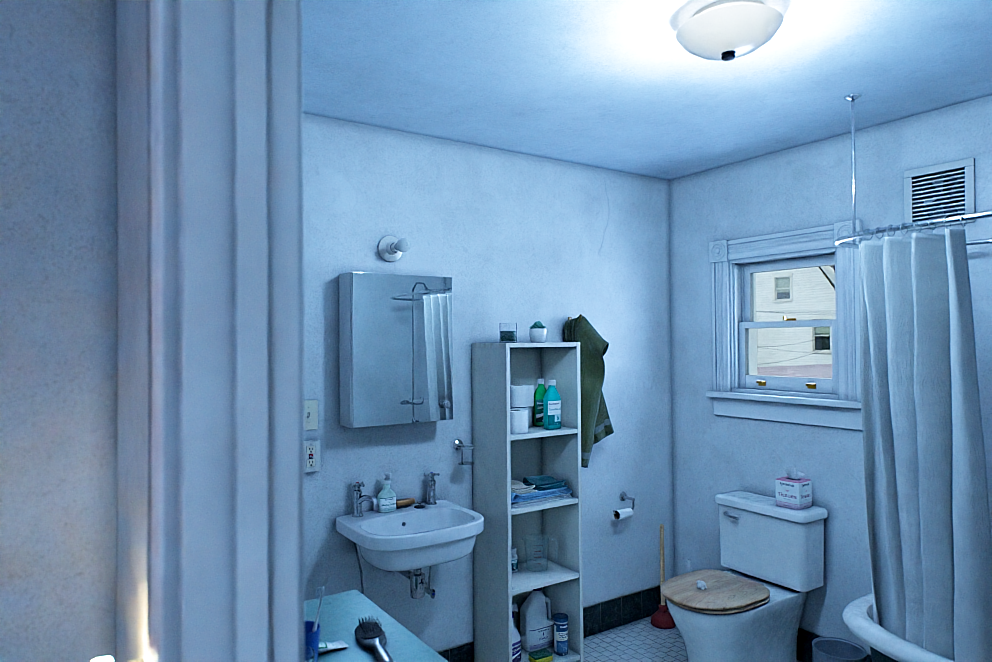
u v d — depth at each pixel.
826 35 2.054
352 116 2.742
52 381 1.245
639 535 3.703
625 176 3.692
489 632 2.984
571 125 2.878
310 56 2.166
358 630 1.616
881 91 2.527
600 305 3.573
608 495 3.581
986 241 2.470
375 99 2.551
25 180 1.228
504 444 2.890
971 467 1.956
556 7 1.860
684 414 3.791
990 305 2.580
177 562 0.719
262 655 0.725
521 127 2.898
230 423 0.722
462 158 3.109
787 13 1.912
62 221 1.258
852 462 3.011
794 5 1.867
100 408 1.286
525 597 3.253
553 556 3.245
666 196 3.872
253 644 0.720
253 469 0.723
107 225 1.298
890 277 2.123
